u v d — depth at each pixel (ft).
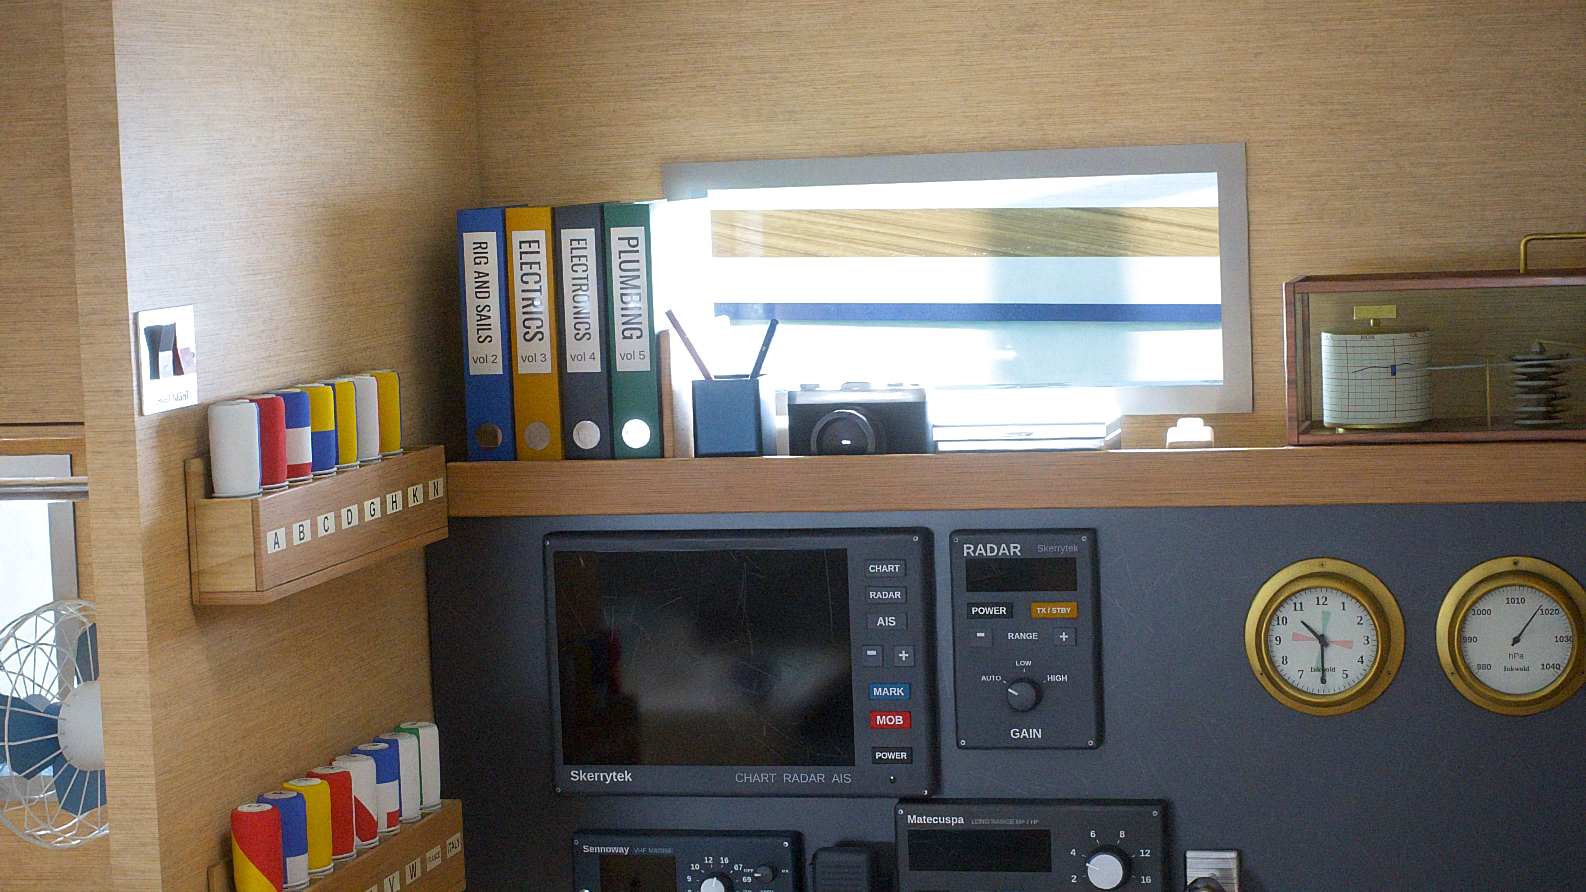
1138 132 10.249
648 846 9.969
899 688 9.748
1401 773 9.531
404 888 9.368
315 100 9.352
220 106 8.711
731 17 10.501
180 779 8.399
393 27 9.961
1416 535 9.458
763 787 9.878
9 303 9.792
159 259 8.331
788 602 9.805
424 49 10.218
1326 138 10.122
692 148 10.570
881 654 9.751
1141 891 9.639
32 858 11.203
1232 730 9.629
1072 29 10.264
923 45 10.373
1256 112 10.162
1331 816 9.588
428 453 9.620
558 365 9.914
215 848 8.600
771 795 9.881
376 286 9.791
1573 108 9.950
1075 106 10.285
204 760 8.544
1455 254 10.069
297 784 8.889
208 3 8.646
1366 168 10.104
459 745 10.166
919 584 9.717
